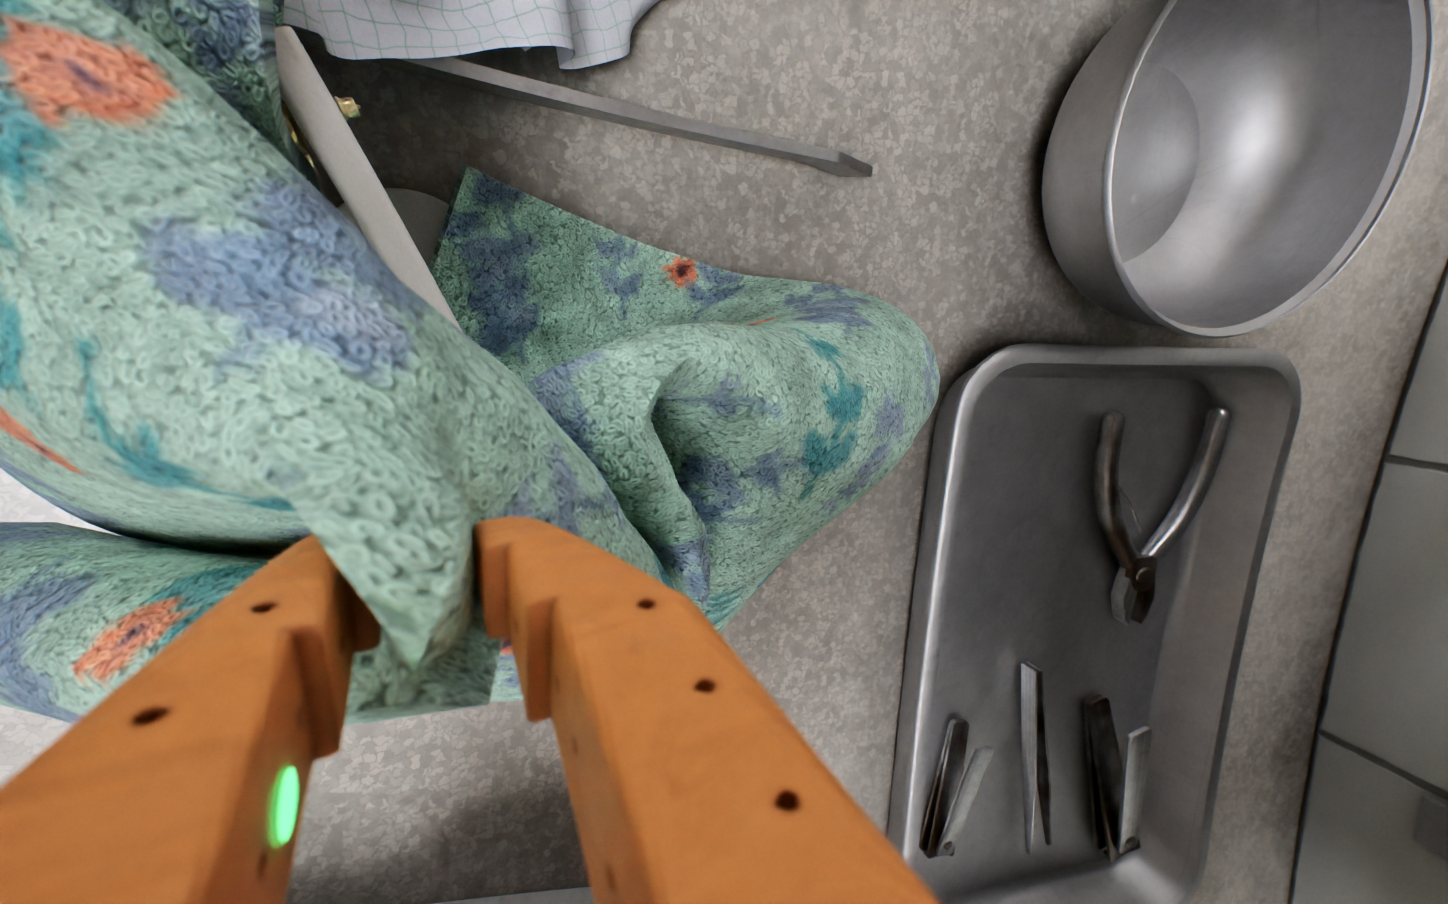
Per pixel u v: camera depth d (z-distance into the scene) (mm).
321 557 62
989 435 293
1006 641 322
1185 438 334
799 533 165
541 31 165
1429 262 363
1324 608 399
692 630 56
